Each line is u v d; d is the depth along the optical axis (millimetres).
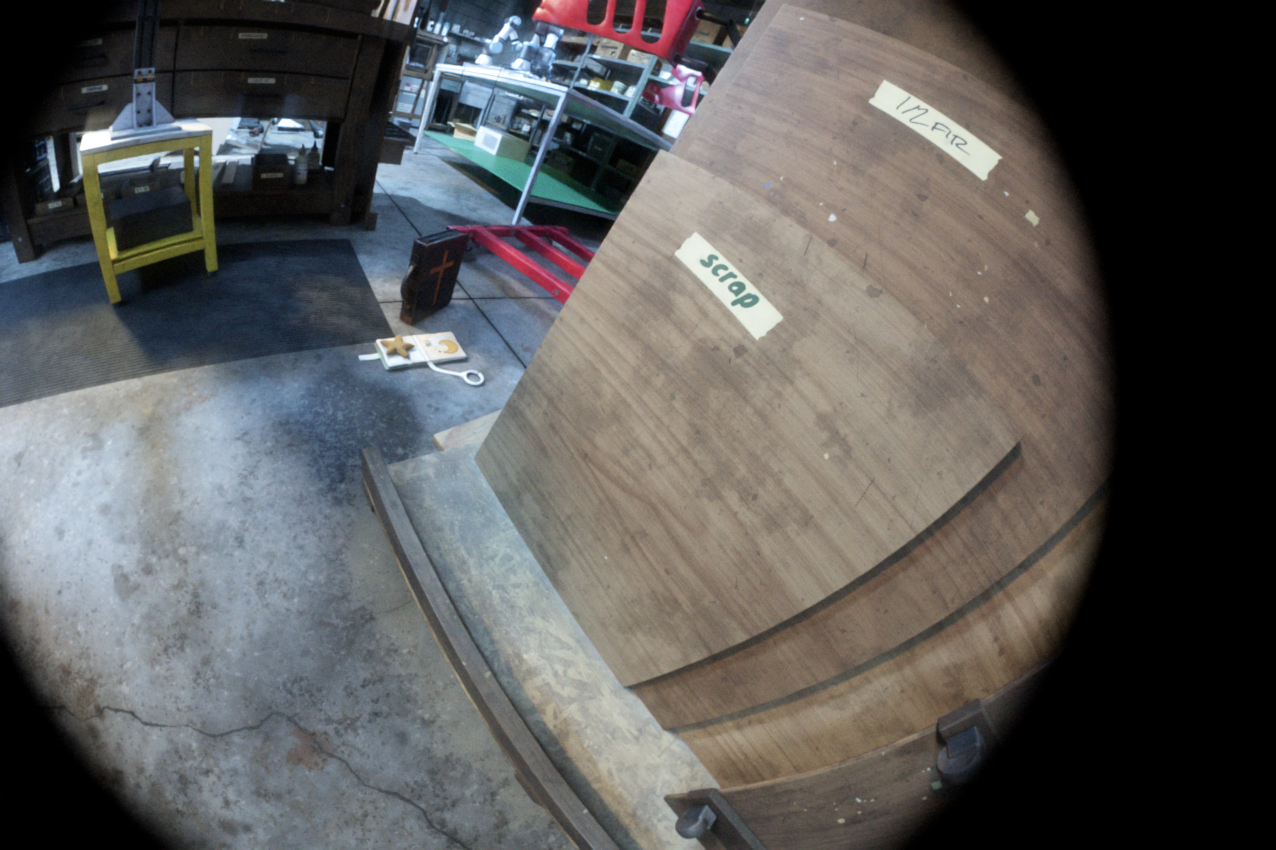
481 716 426
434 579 490
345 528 607
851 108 244
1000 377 185
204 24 619
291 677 399
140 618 334
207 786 226
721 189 364
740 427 380
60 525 328
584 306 526
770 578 354
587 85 2907
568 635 558
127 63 458
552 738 423
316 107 992
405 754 382
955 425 216
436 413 886
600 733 445
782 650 346
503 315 1321
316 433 718
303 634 453
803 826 222
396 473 667
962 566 207
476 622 526
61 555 302
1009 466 179
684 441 431
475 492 703
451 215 1932
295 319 925
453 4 3548
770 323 347
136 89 433
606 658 534
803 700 329
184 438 570
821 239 304
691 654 425
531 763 343
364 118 1129
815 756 299
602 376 513
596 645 549
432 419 868
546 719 444
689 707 435
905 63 182
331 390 812
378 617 522
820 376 314
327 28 785
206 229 801
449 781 371
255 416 680
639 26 725
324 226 1376
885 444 268
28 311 490
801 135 293
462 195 2312
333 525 602
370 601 536
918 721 212
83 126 487
